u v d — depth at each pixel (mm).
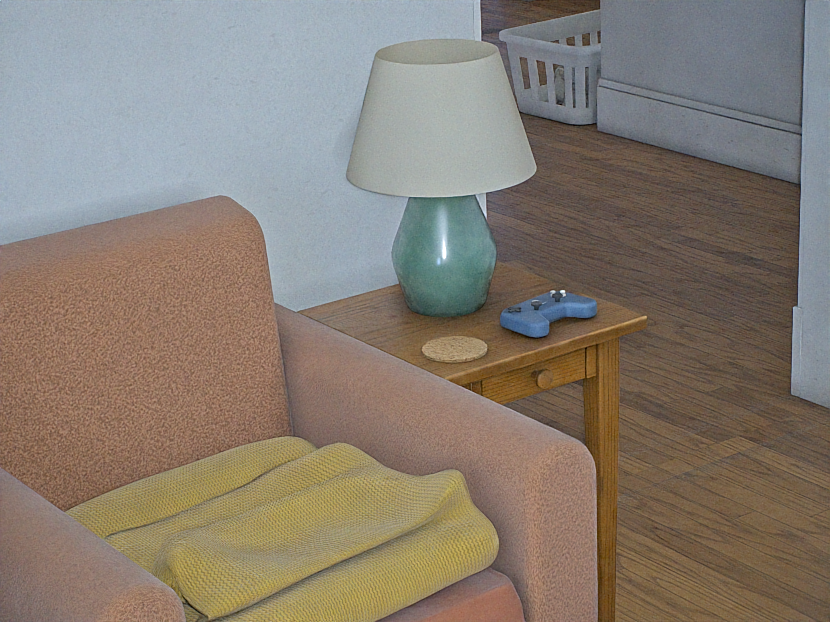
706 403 4249
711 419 4166
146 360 2860
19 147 2896
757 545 3610
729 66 5918
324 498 2642
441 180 3006
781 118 5795
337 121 3218
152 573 2494
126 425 2852
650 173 5947
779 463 3943
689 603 3414
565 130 6466
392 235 3343
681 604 3411
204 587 2422
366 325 3143
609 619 3311
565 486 2592
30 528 2408
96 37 2925
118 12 2936
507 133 3050
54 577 2319
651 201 5673
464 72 3004
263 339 2969
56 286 2767
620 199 5705
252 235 2942
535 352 3010
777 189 5735
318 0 3139
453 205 3116
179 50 3013
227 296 2926
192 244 2889
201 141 3076
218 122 3086
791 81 5729
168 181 3059
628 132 6327
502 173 3037
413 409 2764
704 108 6029
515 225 5510
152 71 2995
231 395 2948
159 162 3041
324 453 2783
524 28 6728
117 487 2855
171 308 2874
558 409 4251
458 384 2934
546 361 3080
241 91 3096
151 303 2854
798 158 5751
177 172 3064
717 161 6027
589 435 3206
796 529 3664
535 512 2578
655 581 3494
